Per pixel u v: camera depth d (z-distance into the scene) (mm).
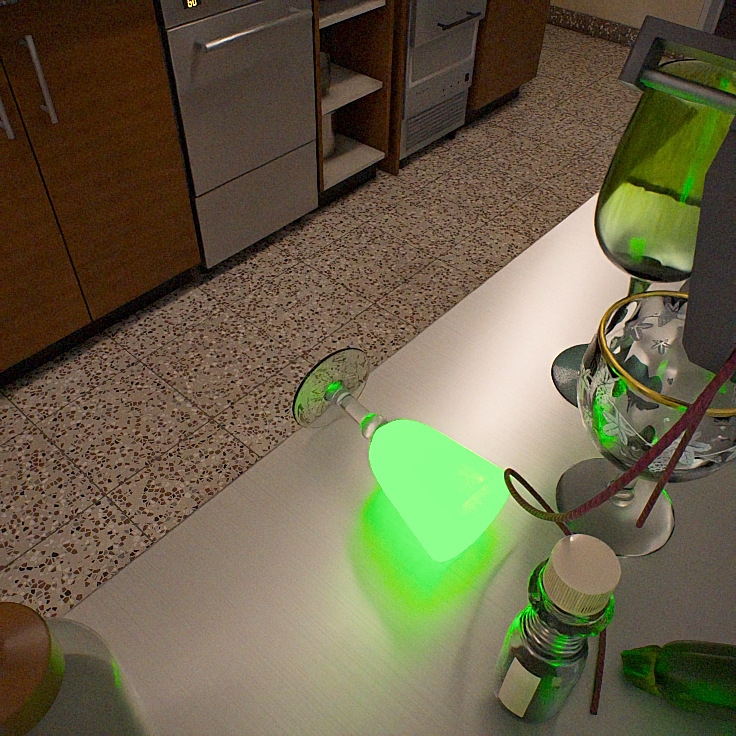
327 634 386
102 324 1885
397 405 509
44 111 1412
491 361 544
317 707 358
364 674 371
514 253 2186
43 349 1778
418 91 2365
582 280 620
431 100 2449
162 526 1462
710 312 229
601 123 2848
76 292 1685
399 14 2139
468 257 2167
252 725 352
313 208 2234
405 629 389
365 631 387
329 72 2285
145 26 1488
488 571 415
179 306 1977
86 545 1428
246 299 2004
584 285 615
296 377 1782
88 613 392
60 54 1381
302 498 450
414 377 530
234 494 451
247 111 1823
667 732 352
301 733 349
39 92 1386
